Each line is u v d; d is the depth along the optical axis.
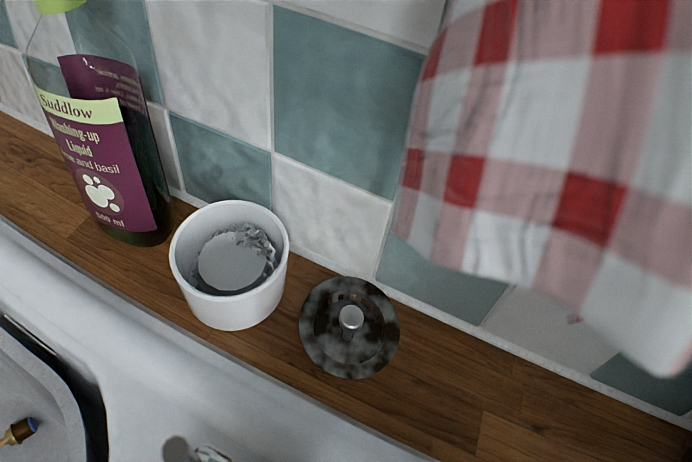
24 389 0.363
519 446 0.272
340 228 0.313
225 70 0.255
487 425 0.280
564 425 0.286
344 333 0.296
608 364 0.290
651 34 0.067
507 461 0.265
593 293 0.095
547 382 0.307
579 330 0.279
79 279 0.291
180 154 0.334
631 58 0.072
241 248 0.302
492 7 0.103
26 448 0.357
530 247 0.111
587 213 0.091
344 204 0.293
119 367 0.260
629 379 0.291
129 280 0.309
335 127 0.250
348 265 0.341
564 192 0.095
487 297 0.297
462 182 0.122
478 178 0.116
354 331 0.280
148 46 0.267
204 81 0.269
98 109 0.226
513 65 0.098
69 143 0.250
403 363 0.301
